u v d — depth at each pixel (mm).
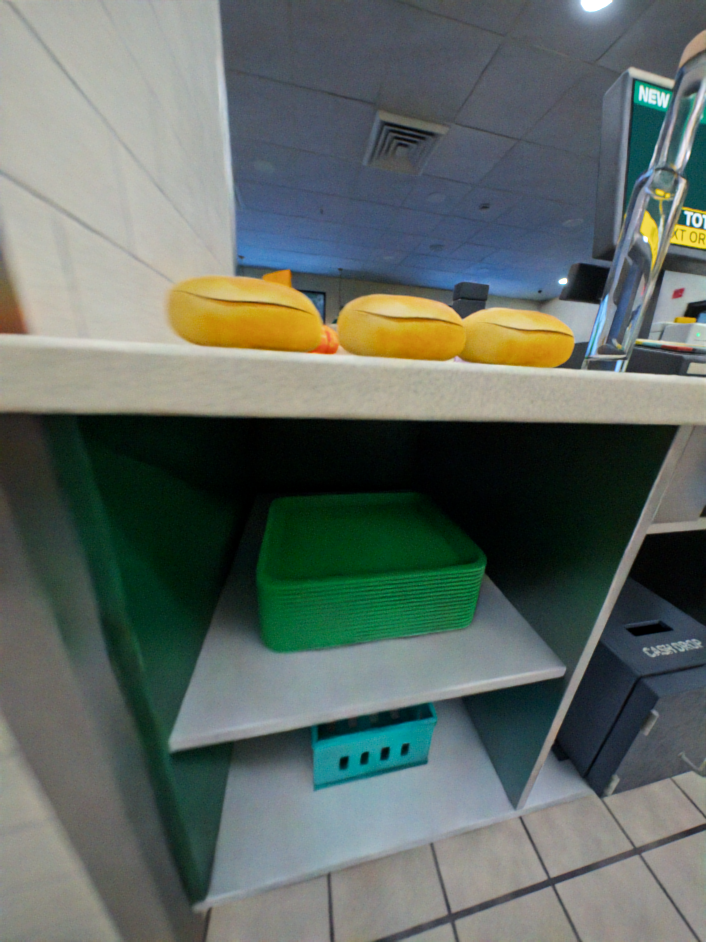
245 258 5181
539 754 457
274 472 879
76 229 214
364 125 2199
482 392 191
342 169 2703
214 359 155
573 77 1766
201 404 161
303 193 3116
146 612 264
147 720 277
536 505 457
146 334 308
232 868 439
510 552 515
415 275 5603
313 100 2014
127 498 237
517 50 1636
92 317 229
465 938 464
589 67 1702
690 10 1420
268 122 2219
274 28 1593
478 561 420
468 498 645
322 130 2267
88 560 214
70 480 193
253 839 466
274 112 2127
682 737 507
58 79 199
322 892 497
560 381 200
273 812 496
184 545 349
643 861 548
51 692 203
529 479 470
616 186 453
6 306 161
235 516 611
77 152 215
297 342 229
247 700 345
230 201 675
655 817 604
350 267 5352
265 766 552
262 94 1990
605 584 353
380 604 392
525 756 485
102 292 241
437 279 5773
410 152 2405
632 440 323
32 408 147
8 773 222
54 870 271
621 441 334
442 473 765
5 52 163
